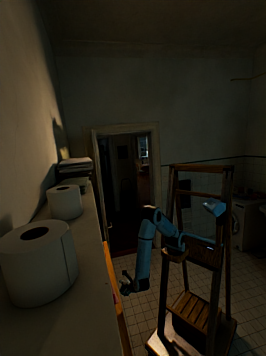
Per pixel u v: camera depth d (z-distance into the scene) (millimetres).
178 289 2286
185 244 1335
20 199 540
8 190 470
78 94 2375
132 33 2093
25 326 240
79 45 2214
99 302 264
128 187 5000
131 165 4855
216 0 1723
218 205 1042
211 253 1198
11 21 713
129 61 2433
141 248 927
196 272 2545
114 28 1977
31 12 1153
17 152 568
